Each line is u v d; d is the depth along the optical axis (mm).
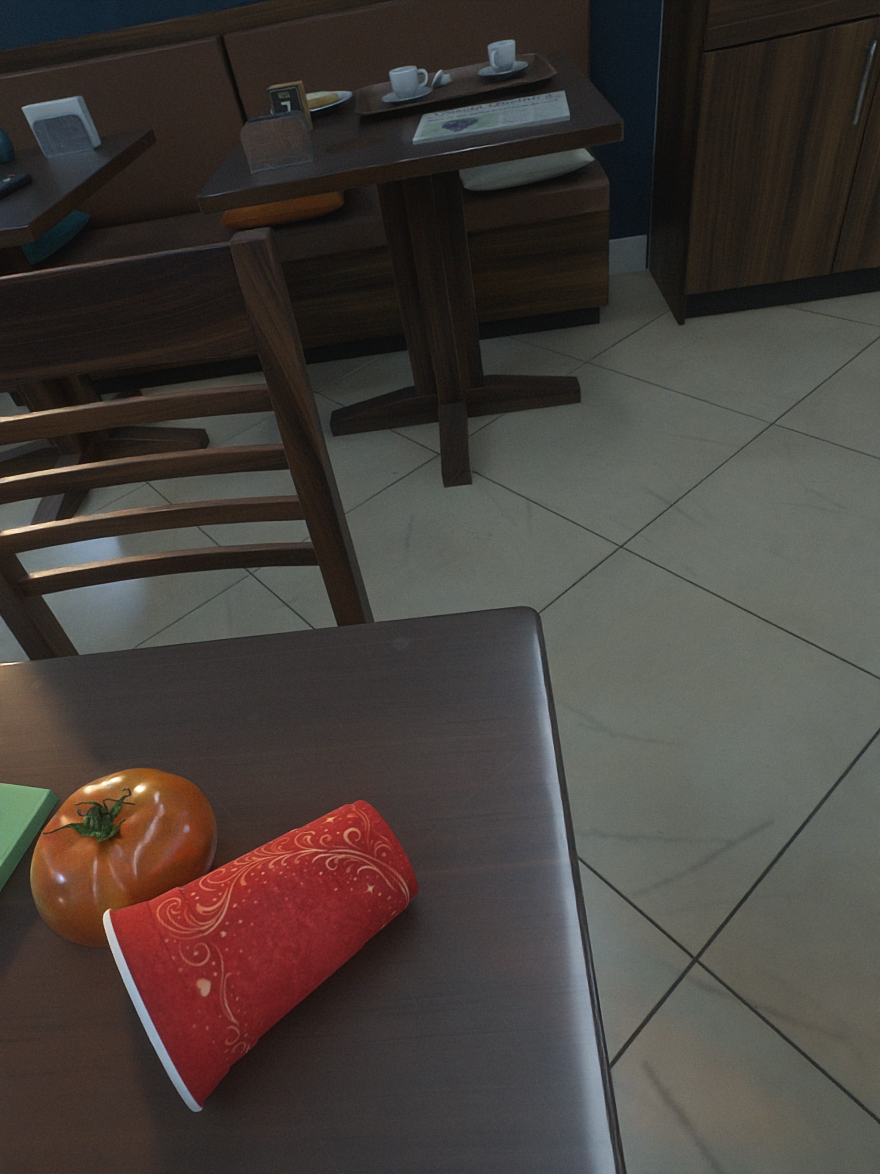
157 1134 280
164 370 2476
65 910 296
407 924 322
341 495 1873
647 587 1474
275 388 652
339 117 1642
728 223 2025
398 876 298
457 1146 262
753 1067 877
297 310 2275
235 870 288
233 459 710
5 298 637
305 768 390
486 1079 275
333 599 789
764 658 1304
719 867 1052
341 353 2427
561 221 2082
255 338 630
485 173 1954
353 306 2264
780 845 1061
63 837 313
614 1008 944
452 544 1665
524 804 355
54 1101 293
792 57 1766
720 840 1080
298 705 422
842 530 1505
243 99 2163
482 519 1713
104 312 641
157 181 2320
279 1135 273
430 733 394
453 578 1583
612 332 2288
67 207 1498
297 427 671
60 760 419
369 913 290
